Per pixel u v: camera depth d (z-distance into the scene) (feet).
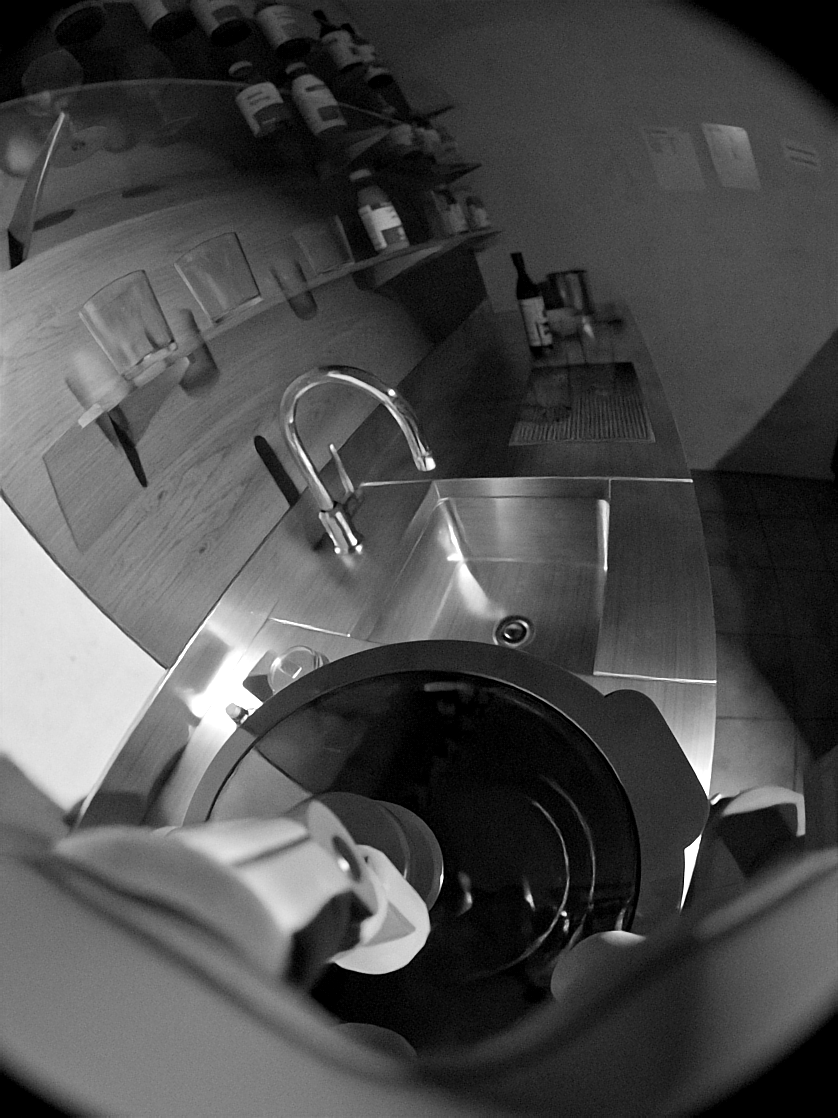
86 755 1.238
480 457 2.396
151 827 1.309
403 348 3.054
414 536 2.220
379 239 2.038
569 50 1.454
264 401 1.934
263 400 1.927
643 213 3.071
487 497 2.316
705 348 4.004
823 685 2.390
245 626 1.923
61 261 0.891
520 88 2.277
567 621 2.114
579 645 1.979
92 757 1.261
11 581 1.021
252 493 1.929
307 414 2.210
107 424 1.255
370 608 1.898
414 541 2.223
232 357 1.724
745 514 4.407
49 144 0.366
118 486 1.332
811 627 2.876
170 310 1.387
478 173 3.607
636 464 1.840
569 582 2.292
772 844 1.367
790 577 3.426
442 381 3.593
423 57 2.196
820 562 3.249
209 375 1.631
